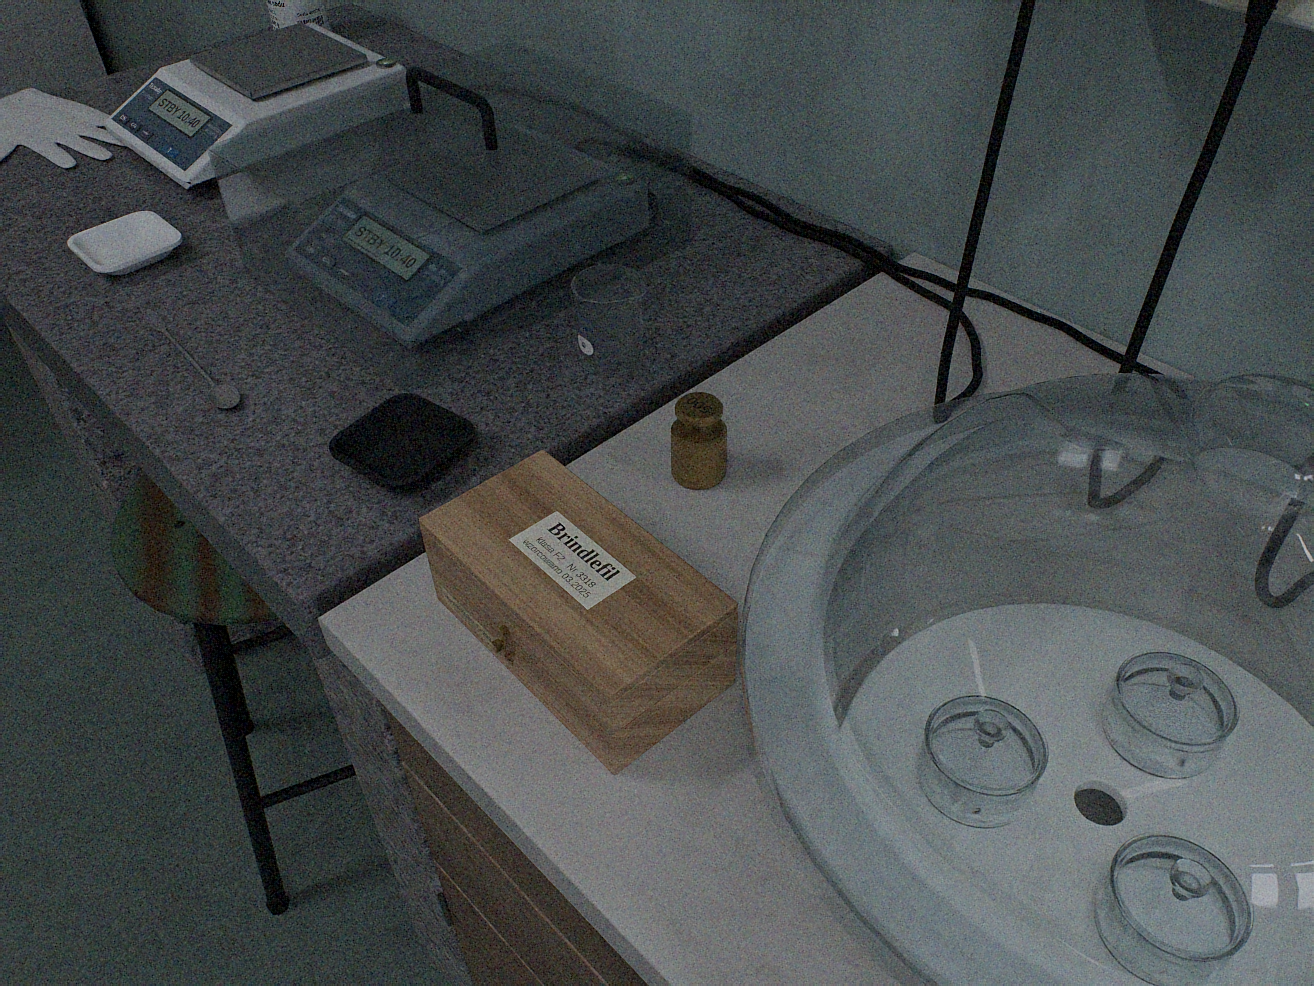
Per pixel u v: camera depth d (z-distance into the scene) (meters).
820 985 0.493
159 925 1.346
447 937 1.126
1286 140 0.695
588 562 0.592
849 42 0.904
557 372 0.836
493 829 0.680
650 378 0.828
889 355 0.845
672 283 0.926
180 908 1.361
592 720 0.558
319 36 1.163
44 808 1.468
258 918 1.350
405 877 1.134
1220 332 0.791
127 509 1.142
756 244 0.971
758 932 0.511
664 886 0.529
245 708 1.514
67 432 1.371
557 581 0.582
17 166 1.109
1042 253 0.867
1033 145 0.827
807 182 1.015
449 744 0.590
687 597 0.572
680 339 0.865
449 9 1.301
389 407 0.779
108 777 1.502
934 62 0.854
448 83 0.849
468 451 0.769
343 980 1.292
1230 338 0.787
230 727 1.168
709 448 0.711
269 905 1.349
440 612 0.660
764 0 0.947
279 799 1.257
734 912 0.518
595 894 0.526
